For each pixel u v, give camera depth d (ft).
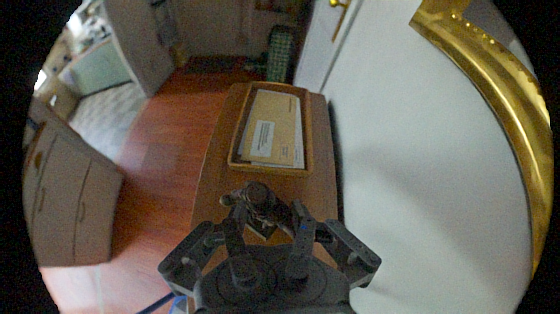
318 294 0.180
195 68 4.960
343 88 1.149
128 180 2.895
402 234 0.483
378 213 0.663
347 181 1.023
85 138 2.729
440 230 0.314
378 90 0.697
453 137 0.294
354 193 0.915
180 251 0.231
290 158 1.027
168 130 3.712
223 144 1.023
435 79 0.327
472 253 0.174
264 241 0.838
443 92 0.306
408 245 0.437
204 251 0.316
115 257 1.996
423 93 0.401
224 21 3.931
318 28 2.011
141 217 2.681
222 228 0.353
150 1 1.513
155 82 3.972
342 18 1.027
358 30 0.806
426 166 0.414
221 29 4.266
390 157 0.622
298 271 0.200
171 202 3.045
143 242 2.469
